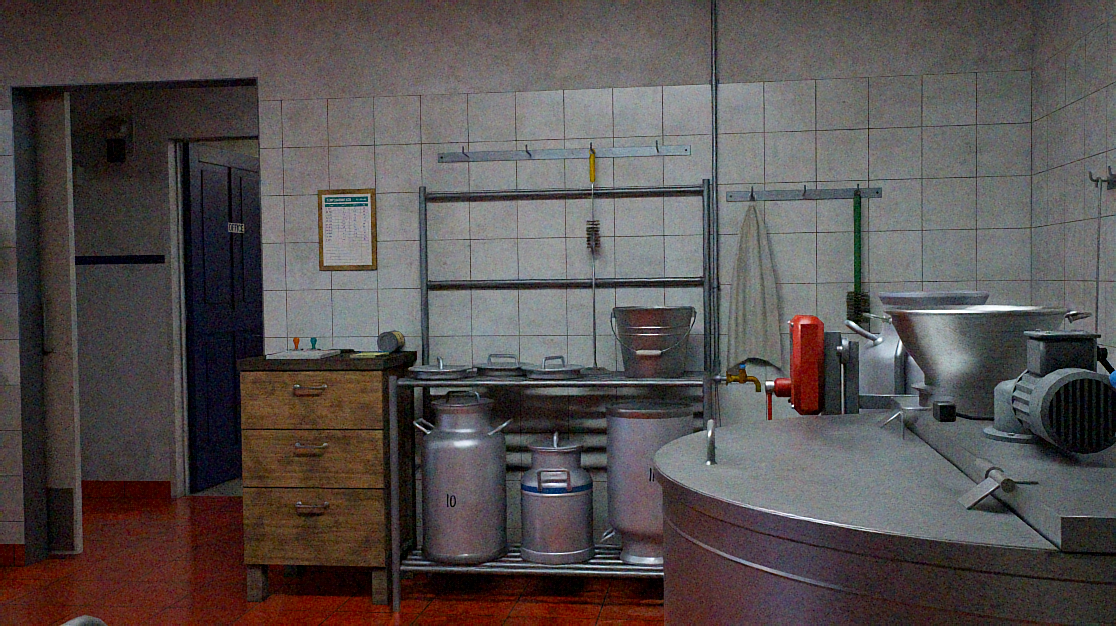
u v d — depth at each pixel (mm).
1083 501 1226
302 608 4099
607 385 3938
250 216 7025
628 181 4366
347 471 4101
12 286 4755
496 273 4455
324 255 4547
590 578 4440
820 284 4275
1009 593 1179
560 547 4064
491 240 4453
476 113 4444
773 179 4287
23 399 4775
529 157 4414
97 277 6257
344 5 4505
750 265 4256
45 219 4905
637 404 4210
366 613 4023
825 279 4272
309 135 4546
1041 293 4037
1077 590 1153
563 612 3995
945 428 1807
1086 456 1521
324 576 4535
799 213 4277
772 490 1476
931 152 4200
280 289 4587
